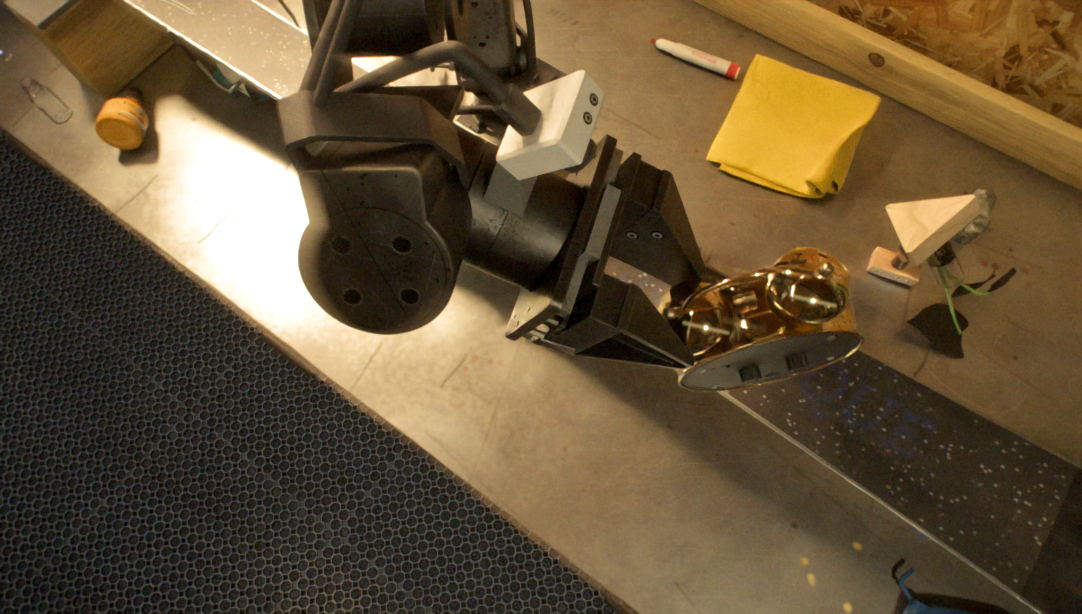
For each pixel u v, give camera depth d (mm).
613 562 643
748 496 662
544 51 875
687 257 377
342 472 1592
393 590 1484
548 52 874
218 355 1699
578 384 709
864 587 629
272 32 719
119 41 833
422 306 265
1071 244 752
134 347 1709
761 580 633
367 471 1581
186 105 859
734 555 642
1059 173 775
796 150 795
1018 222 764
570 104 254
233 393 1658
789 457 675
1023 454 528
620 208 334
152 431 1631
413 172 235
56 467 1605
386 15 275
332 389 1652
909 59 778
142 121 815
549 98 265
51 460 1612
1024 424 680
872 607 622
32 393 1670
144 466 1600
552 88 267
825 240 763
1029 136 761
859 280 743
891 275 731
